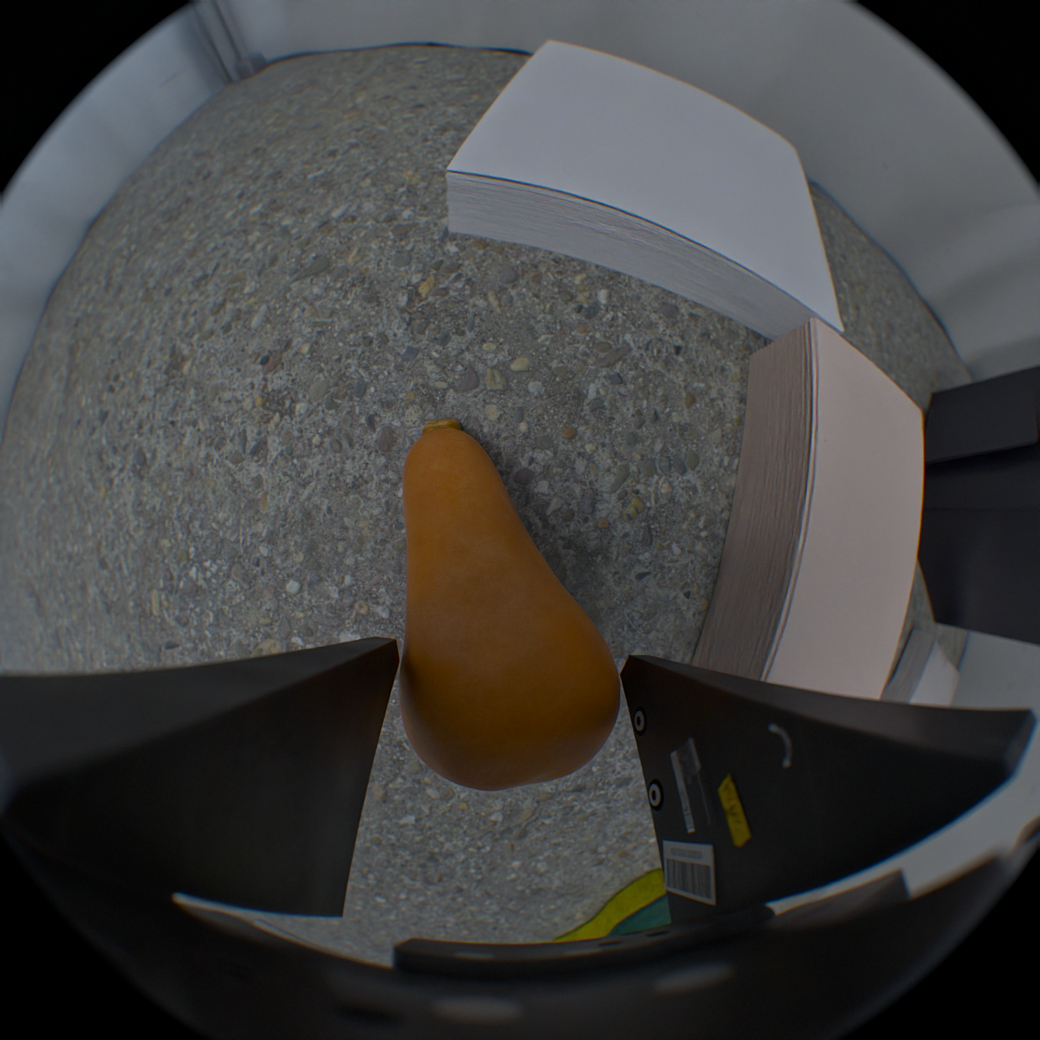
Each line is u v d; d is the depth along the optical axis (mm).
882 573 105
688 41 88
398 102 131
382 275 133
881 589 105
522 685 75
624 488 142
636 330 143
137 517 119
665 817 58
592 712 79
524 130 100
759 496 128
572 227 122
